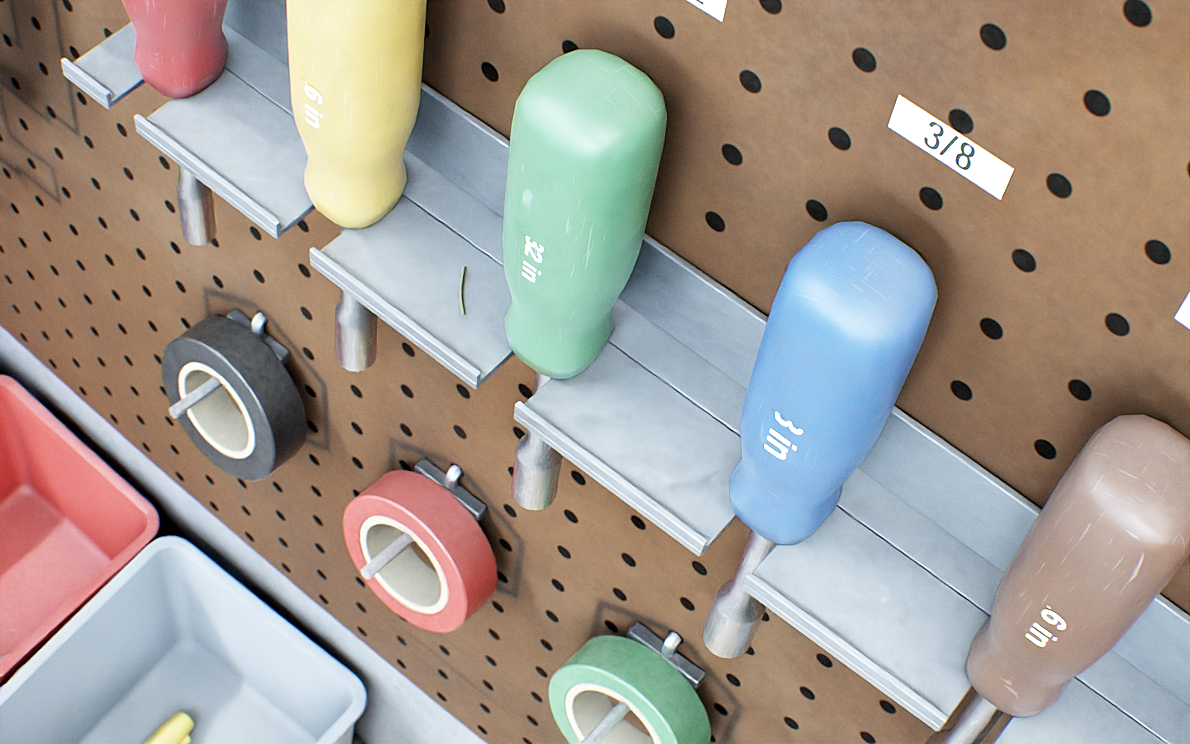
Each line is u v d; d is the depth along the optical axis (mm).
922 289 362
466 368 450
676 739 579
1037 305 372
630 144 380
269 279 620
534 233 406
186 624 999
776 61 378
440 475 621
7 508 1051
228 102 501
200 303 677
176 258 665
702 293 446
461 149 477
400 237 478
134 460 952
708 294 445
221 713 991
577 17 413
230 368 633
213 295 663
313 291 602
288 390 644
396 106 439
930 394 416
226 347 637
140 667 983
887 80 359
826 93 374
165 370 666
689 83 402
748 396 399
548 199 393
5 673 874
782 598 420
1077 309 364
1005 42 331
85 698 942
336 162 451
